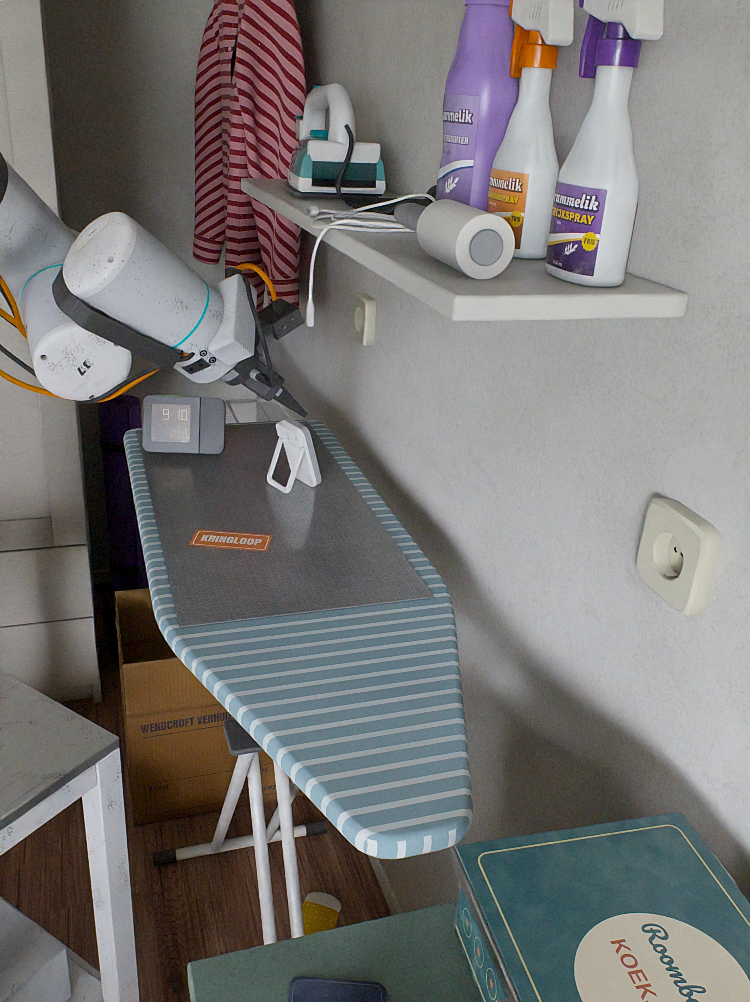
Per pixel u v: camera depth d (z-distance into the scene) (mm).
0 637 1987
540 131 792
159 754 1749
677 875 652
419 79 1227
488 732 1176
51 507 1897
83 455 2498
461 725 828
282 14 1492
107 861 1099
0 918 1226
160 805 1803
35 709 1088
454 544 1237
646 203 766
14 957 1173
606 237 696
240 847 1761
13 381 947
